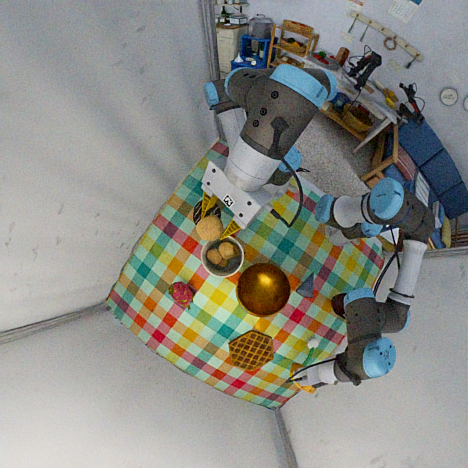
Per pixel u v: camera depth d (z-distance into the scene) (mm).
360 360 139
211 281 574
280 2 572
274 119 129
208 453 159
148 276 578
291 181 626
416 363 149
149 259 588
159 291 570
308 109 123
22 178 111
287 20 762
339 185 1568
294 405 422
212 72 333
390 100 834
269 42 1122
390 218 198
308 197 615
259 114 141
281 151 164
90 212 311
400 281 203
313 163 1608
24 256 153
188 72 290
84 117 169
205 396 426
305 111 125
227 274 434
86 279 394
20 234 138
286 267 577
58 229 238
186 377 491
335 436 156
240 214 229
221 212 611
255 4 695
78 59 82
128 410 204
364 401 206
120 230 462
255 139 157
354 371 138
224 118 357
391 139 1235
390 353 115
